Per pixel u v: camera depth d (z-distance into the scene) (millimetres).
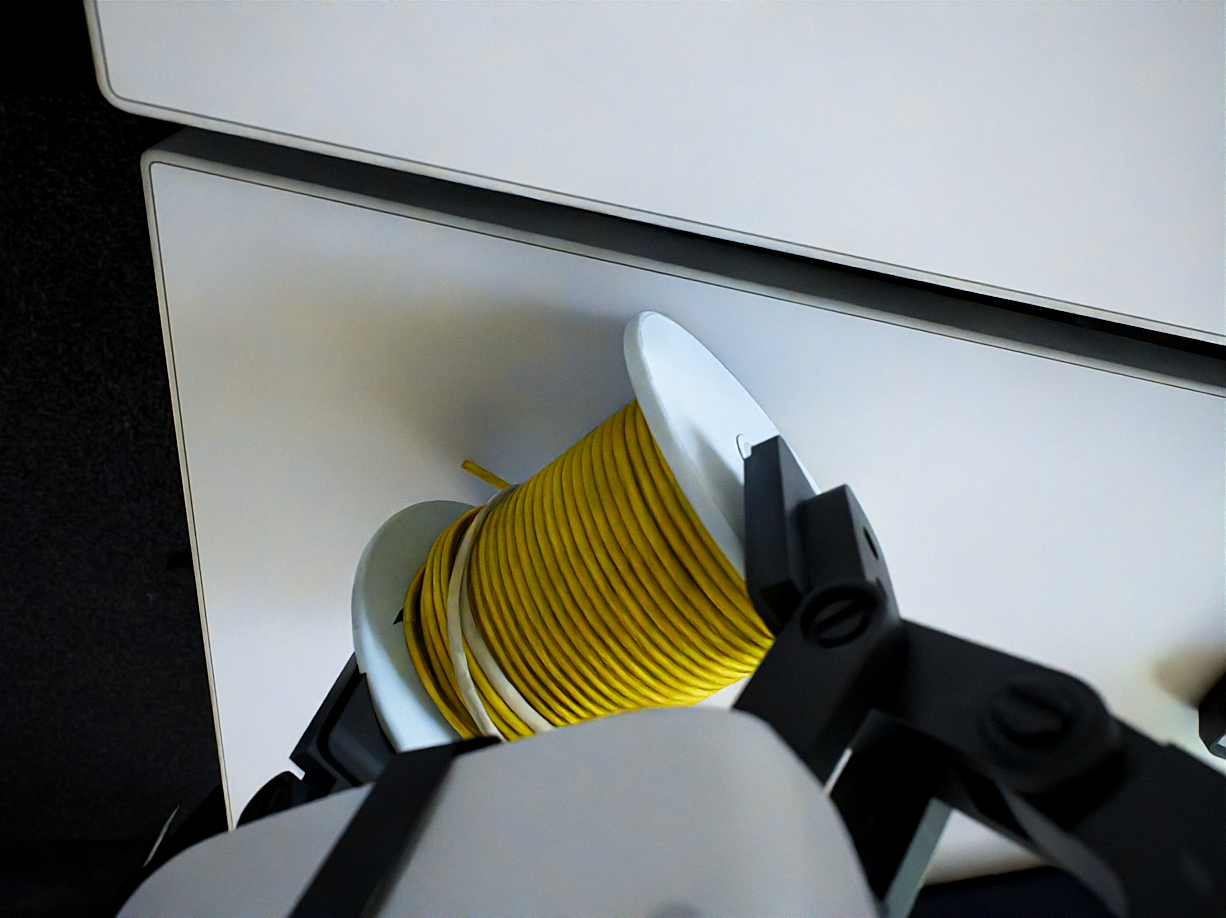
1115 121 126
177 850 368
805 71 119
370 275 163
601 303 170
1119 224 137
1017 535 225
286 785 129
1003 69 120
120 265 888
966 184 131
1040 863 373
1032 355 185
